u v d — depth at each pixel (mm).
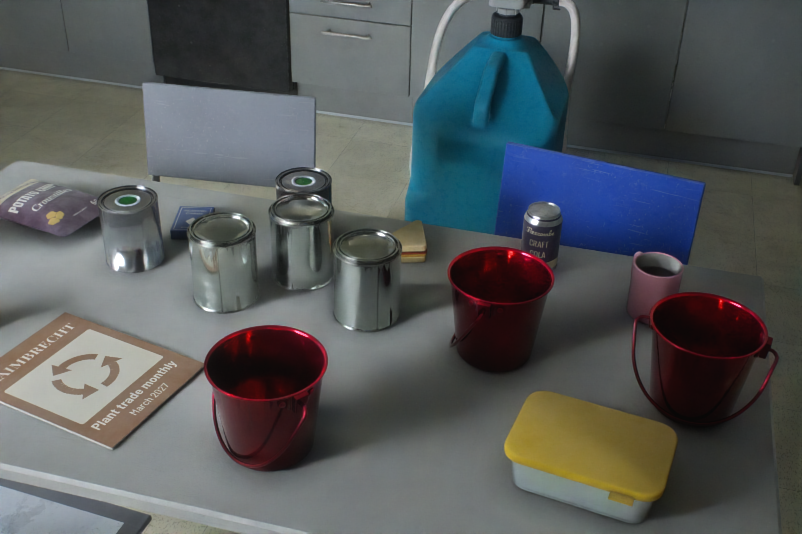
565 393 1473
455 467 1335
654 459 1258
